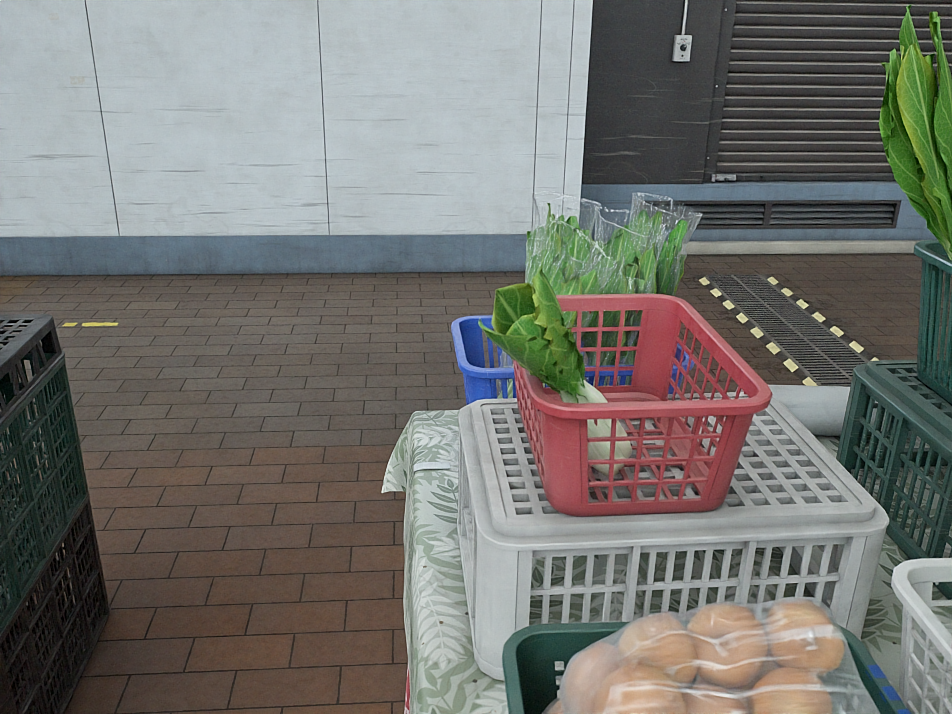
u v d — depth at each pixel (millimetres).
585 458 780
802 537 816
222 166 4734
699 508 820
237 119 4646
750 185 5371
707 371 907
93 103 4560
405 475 1440
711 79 5105
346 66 4584
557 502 814
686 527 816
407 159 4795
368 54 4569
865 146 5417
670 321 1016
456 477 1208
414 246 4975
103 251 4851
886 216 5529
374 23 4513
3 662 1679
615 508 811
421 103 4686
